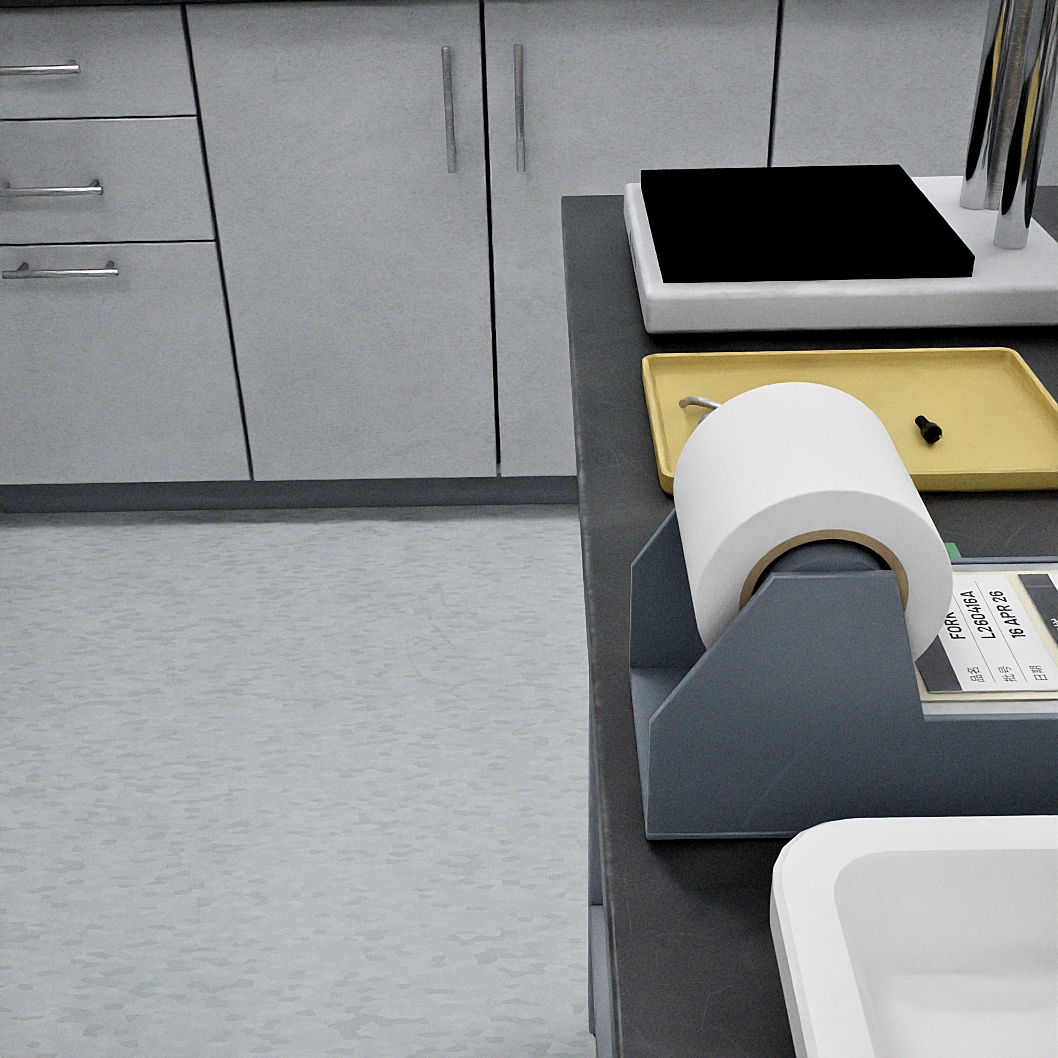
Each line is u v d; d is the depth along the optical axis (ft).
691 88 6.014
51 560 7.031
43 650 6.344
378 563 6.933
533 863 5.092
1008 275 2.338
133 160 6.194
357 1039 4.430
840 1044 0.961
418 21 5.869
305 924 4.859
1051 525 1.810
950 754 1.247
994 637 1.328
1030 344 2.324
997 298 2.303
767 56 5.940
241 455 7.001
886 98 6.033
